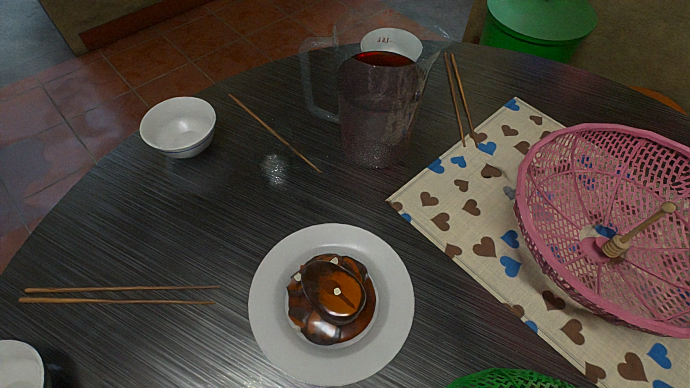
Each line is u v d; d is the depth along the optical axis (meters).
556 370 0.448
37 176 1.505
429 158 0.622
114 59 1.905
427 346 0.461
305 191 0.583
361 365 0.431
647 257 0.495
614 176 0.545
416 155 0.625
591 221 0.525
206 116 0.621
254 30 2.055
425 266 0.518
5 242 1.347
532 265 0.520
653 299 0.496
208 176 0.596
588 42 1.526
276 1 2.212
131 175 0.595
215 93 0.699
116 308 0.481
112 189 0.580
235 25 2.077
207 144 0.591
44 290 0.487
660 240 0.504
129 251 0.524
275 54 1.945
